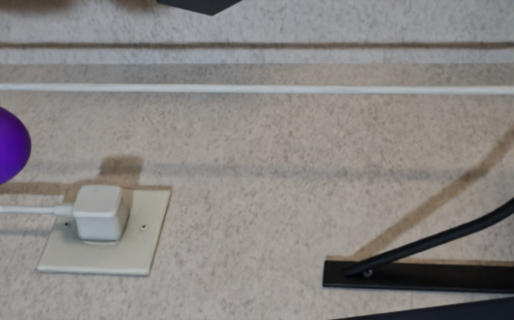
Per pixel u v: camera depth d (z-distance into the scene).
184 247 0.622
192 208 0.651
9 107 0.765
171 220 0.643
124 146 0.711
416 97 0.724
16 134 0.354
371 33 0.743
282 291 0.584
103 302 0.591
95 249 0.620
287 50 0.766
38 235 0.644
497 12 0.714
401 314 0.077
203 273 0.602
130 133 0.723
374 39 0.747
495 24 0.722
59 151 0.714
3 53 0.808
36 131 0.736
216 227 0.634
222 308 0.578
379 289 0.578
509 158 0.660
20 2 0.765
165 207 0.646
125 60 0.796
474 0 0.708
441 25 0.729
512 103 0.707
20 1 0.764
